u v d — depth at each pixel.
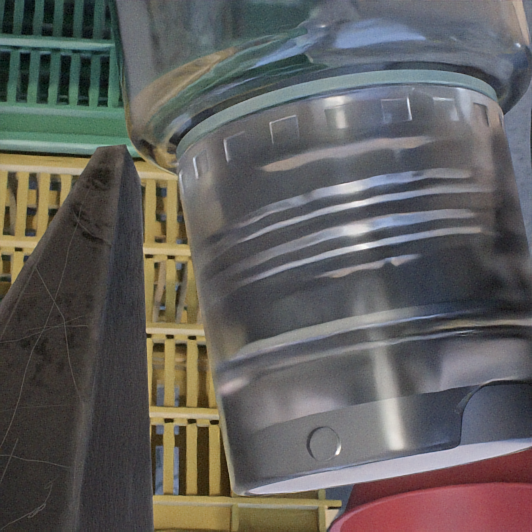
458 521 2.480
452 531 2.479
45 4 1.372
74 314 0.106
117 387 0.108
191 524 0.920
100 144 1.028
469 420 0.100
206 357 1.377
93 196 0.114
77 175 1.063
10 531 0.093
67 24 1.379
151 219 1.018
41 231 1.001
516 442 0.112
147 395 0.119
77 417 0.099
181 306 1.264
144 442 0.116
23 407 0.100
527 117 1.569
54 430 0.099
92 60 1.073
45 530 0.093
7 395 0.101
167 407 0.945
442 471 2.144
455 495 2.484
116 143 1.030
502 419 0.102
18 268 0.986
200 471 1.351
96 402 0.102
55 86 1.058
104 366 0.105
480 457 0.118
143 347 0.119
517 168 1.670
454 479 2.127
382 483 2.194
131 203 0.119
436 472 2.145
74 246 0.111
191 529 0.918
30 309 0.107
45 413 0.100
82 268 0.109
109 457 0.104
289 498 0.937
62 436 0.098
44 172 1.022
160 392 2.131
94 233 0.112
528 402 0.105
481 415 0.101
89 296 0.107
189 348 0.977
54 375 0.102
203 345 1.411
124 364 0.111
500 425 0.102
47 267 0.110
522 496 2.432
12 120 1.039
